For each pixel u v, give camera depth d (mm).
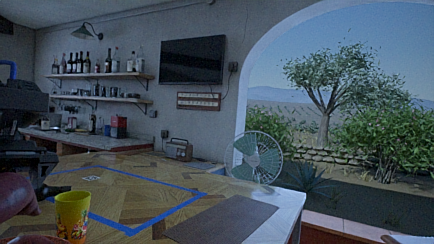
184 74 2154
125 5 2518
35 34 3613
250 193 1088
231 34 2025
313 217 1811
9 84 350
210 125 2126
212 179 1273
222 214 830
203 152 2162
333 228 1649
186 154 1983
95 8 2656
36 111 364
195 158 2118
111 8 2622
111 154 1741
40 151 422
